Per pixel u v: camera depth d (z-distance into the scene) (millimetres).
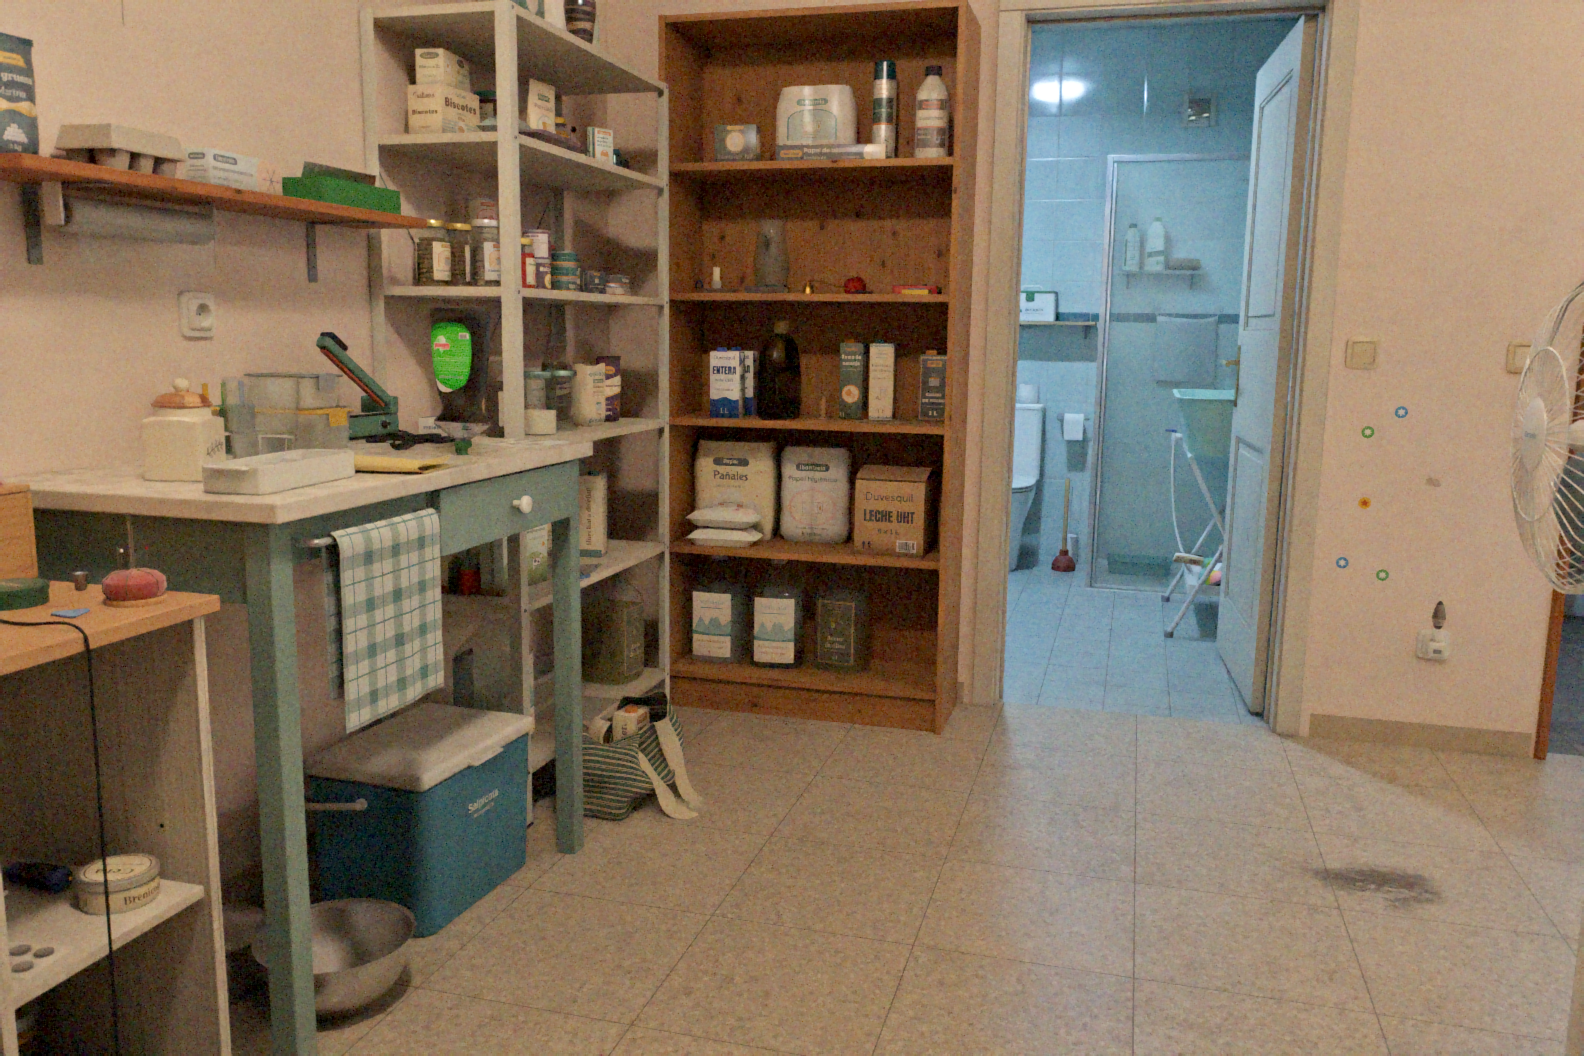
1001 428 3619
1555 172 3154
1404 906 2478
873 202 3623
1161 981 2176
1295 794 3077
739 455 3706
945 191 3562
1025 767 3239
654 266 3846
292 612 1711
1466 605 3363
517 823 2554
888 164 3293
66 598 1582
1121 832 2825
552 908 2414
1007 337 3576
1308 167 3385
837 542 3703
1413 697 3435
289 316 2444
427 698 3011
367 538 1781
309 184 2297
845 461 3660
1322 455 3405
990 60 3484
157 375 2124
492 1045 1952
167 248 2130
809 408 3769
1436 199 3236
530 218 3376
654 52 3743
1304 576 3453
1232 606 4175
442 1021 2017
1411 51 3200
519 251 2608
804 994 2115
